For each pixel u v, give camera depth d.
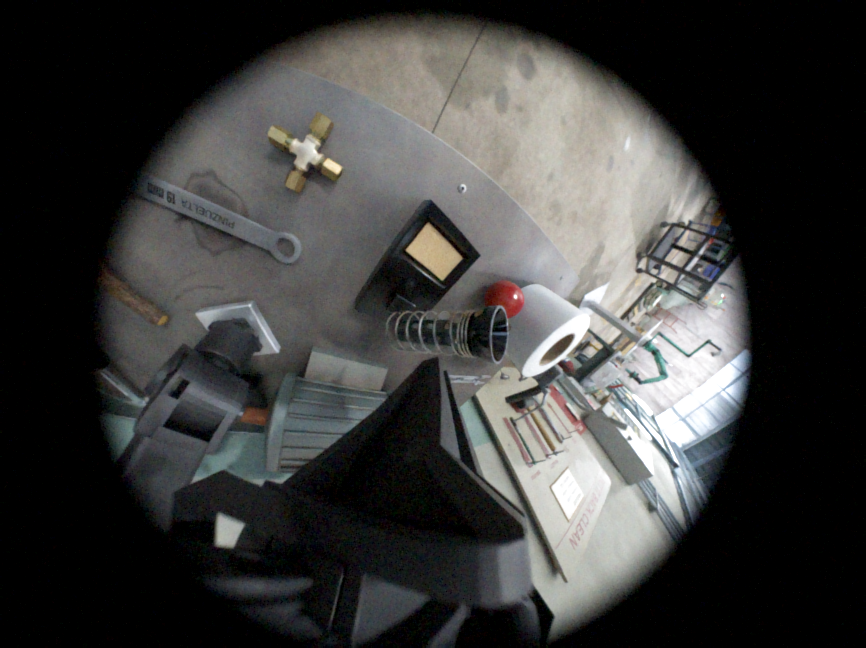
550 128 0.588
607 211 1.042
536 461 0.495
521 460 0.516
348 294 0.202
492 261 0.222
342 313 0.217
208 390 0.092
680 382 2.817
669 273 2.431
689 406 2.533
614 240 1.308
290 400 0.175
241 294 0.154
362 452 0.053
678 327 2.996
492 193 0.157
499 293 0.212
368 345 0.270
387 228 0.162
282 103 0.064
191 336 0.157
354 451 0.050
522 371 0.262
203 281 0.126
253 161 0.084
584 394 1.179
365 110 0.085
